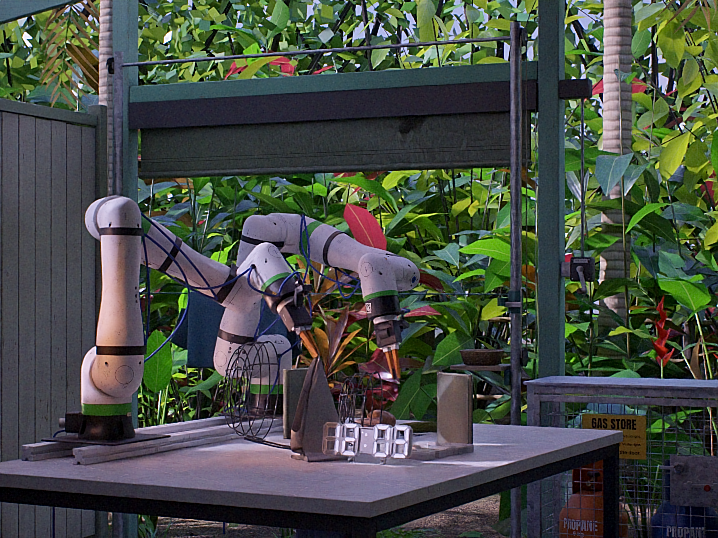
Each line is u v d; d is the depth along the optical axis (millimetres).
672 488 5419
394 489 3398
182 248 4131
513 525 5905
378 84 6361
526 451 4152
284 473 3681
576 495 5697
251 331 4653
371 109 6362
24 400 6326
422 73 6279
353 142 6442
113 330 3869
